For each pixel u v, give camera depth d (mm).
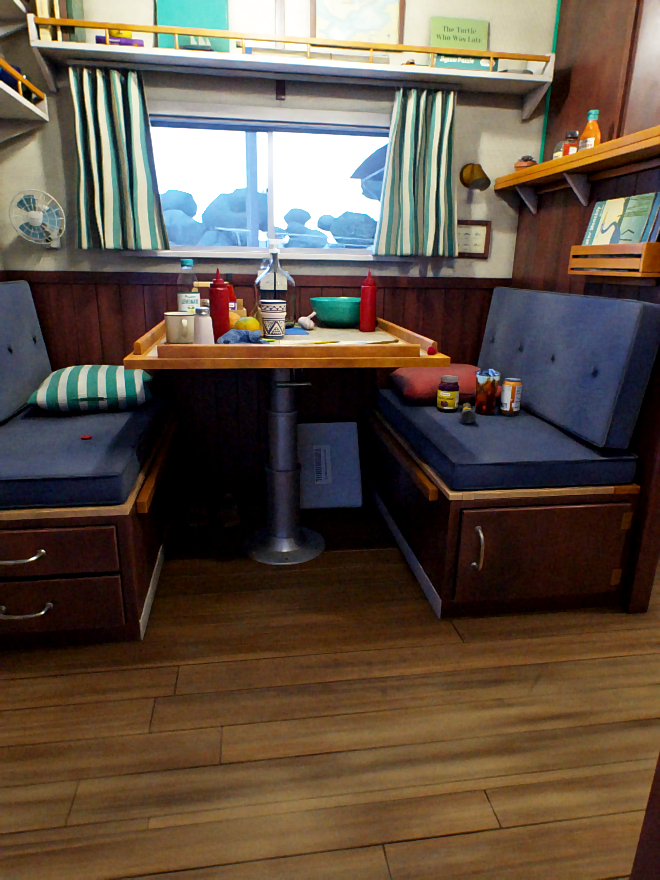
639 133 1428
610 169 1699
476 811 1072
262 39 1837
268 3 1965
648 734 1257
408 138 2048
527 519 1575
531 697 1358
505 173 2245
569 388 1736
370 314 1996
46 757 1171
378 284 2295
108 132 1919
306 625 1612
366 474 2397
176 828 1030
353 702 1333
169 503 2165
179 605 1694
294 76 1961
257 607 1691
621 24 1766
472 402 2067
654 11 1696
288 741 1221
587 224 1843
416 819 1055
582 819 1061
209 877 949
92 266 2129
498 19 2082
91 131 1894
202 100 2022
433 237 2147
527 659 1489
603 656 1506
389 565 1940
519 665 1468
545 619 1659
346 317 2061
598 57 1883
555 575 1644
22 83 1718
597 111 1778
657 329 1498
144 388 1925
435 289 2340
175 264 2168
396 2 2015
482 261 2334
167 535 2047
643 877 417
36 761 1161
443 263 2314
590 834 1033
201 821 1044
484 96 2152
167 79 1988
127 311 2193
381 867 970
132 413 1910
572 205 1923
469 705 1330
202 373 2304
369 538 2127
